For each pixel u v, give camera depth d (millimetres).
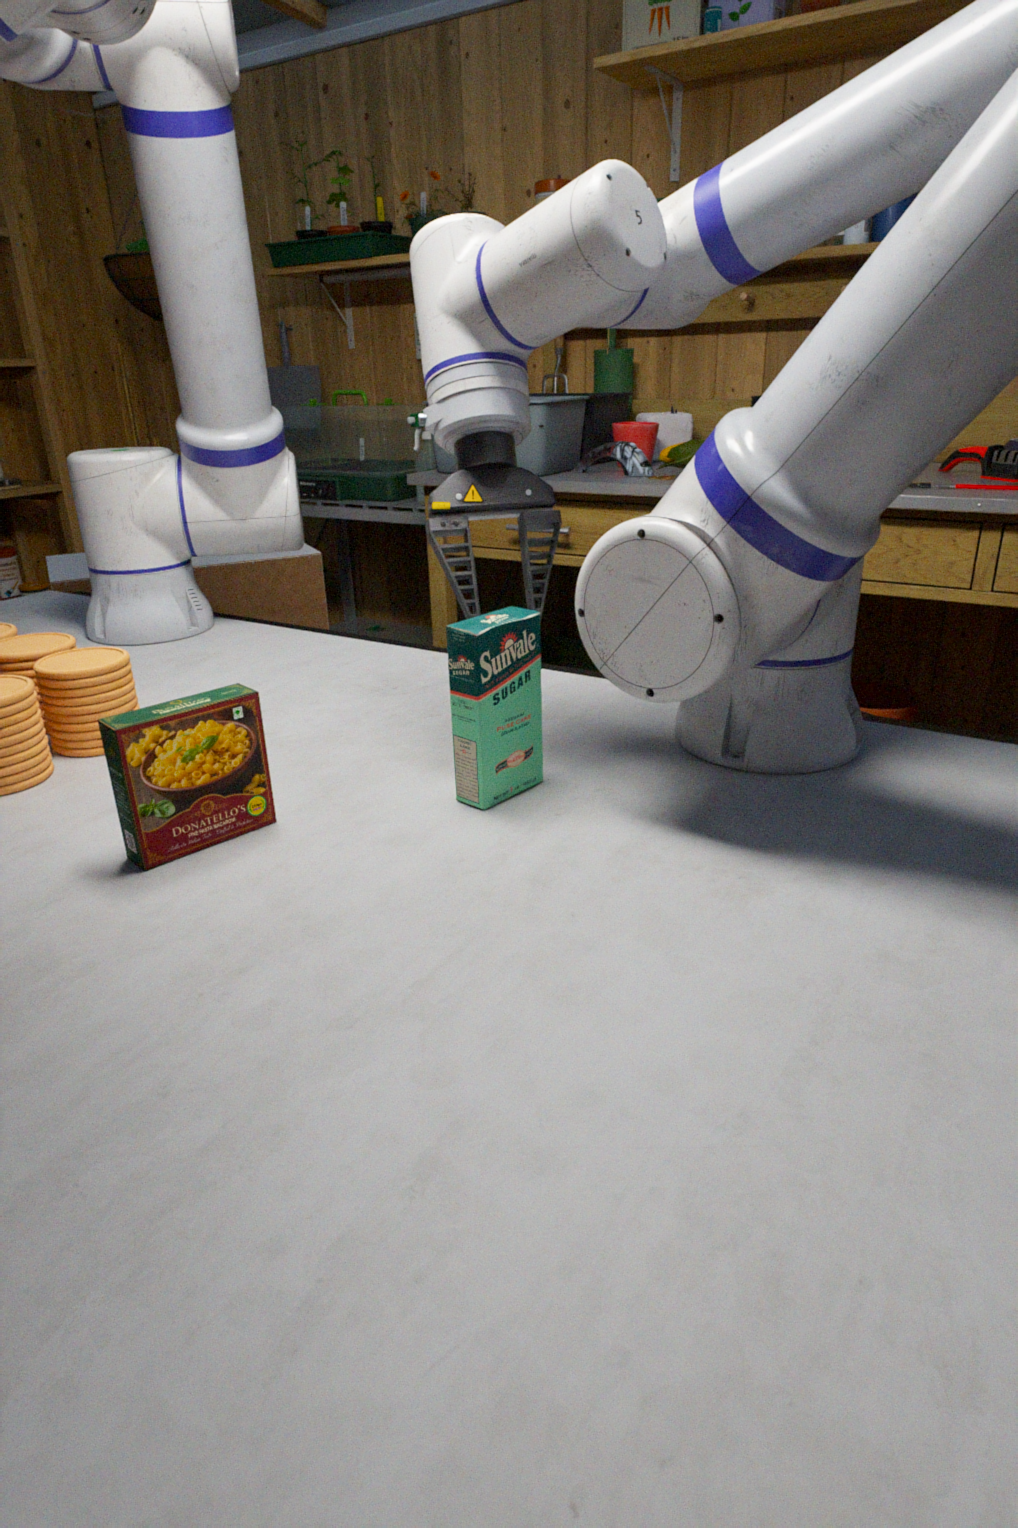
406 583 3106
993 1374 385
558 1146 503
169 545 1448
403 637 3196
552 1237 451
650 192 774
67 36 977
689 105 2163
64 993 640
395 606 3166
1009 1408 372
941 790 900
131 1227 463
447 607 2282
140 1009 622
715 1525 338
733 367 2315
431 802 906
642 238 758
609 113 2261
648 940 680
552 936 688
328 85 2626
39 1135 520
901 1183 475
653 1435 366
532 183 2419
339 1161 498
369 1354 400
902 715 2135
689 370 2374
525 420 873
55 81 1050
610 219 730
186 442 1368
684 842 817
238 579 2175
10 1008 626
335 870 787
